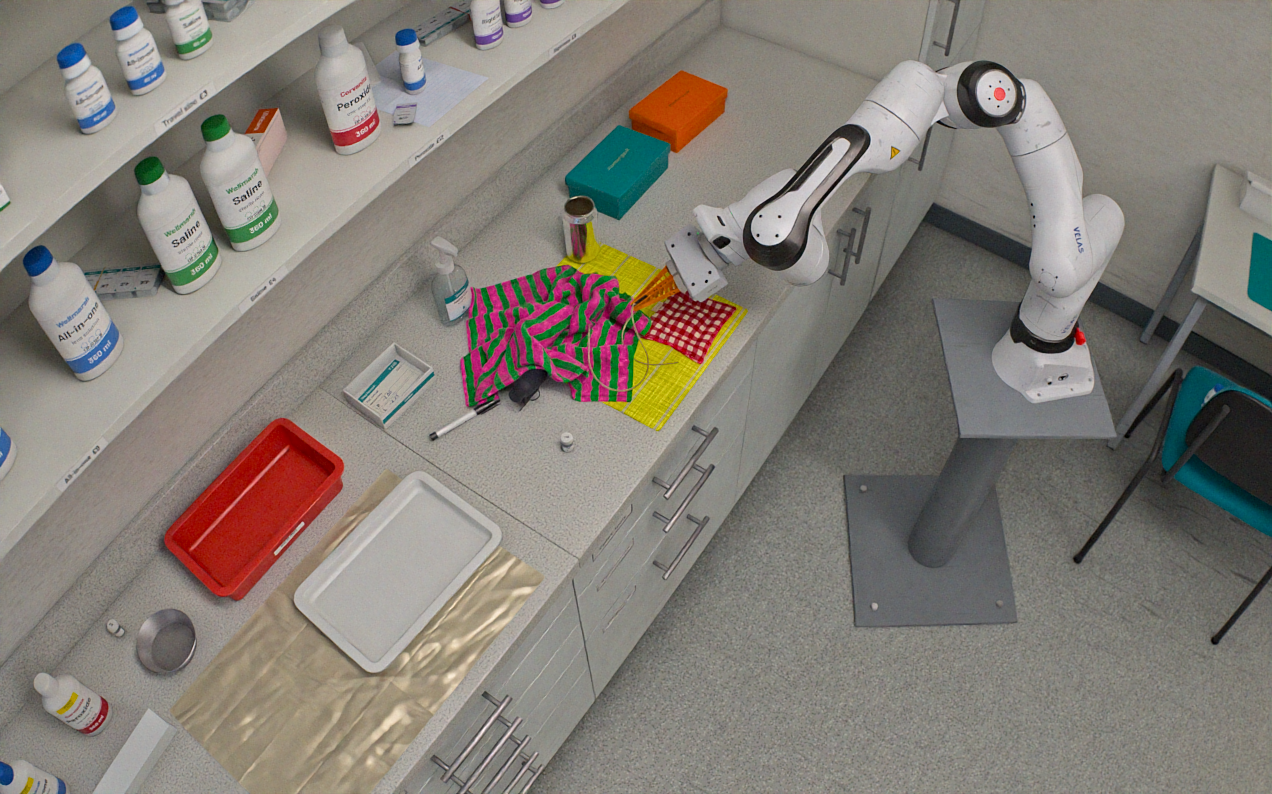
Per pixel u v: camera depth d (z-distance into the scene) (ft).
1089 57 7.376
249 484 4.675
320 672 4.046
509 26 4.091
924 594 7.250
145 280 3.108
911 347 8.919
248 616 4.225
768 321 5.419
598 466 4.725
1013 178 8.897
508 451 4.797
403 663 4.074
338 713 3.921
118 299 3.112
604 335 5.158
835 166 4.163
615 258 5.632
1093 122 7.819
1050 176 4.349
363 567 4.375
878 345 8.947
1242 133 6.772
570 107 6.146
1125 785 6.086
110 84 2.582
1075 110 7.865
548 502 4.602
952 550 7.190
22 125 2.497
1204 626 6.853
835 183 4.173
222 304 3.064
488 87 3.792
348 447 4.839
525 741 4.881
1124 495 6.741
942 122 4.604
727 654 7.067
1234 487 6.047
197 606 4.254
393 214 5.084
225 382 4.481
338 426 4.927
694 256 4.776
